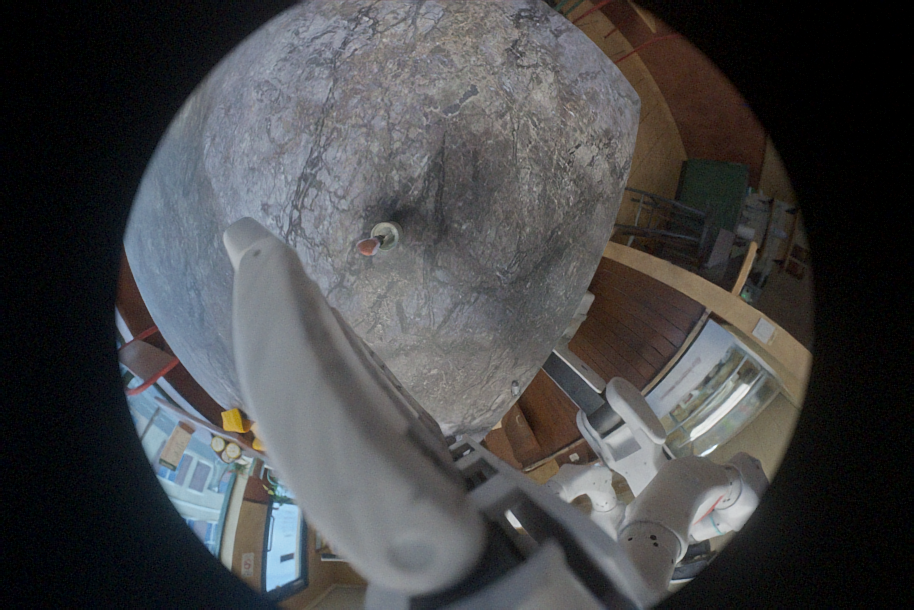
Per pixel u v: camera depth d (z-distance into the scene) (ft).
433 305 0.571
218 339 0.312
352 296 0.469
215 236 0.178
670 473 0.240
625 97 0.221
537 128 0.322
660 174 2.576
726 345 0.805
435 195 0.388
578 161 0.398
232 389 0.450
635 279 2.513
